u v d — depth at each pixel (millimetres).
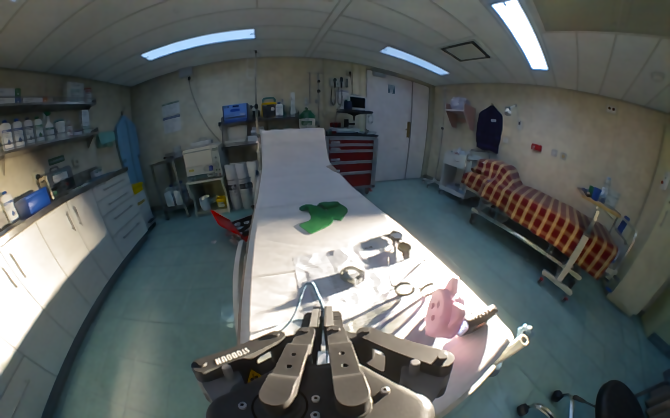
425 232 1621
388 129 2783
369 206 861
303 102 2217
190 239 1475
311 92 2187
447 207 2141
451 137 2656
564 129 718
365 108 2225
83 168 663
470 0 392
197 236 1534
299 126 2191
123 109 1165
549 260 849
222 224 1361
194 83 1610
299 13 913
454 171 2593
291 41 1429
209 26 816
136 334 483
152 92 1394
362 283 431
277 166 1428
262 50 1566
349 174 2266
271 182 1164
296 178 1229
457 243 1407
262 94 2002
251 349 68
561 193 913
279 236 630
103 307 492
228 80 1767
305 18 996
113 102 943
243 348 68
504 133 1641
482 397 268
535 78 785
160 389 286
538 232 817
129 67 778
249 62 1749
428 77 2261
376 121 2659
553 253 705
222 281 1059
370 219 742
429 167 3354
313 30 1218
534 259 948
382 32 1174
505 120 1562
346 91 2314
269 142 1459
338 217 754
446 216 1907
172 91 1526
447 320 220
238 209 2113
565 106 604
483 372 152
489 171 1457
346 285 427
